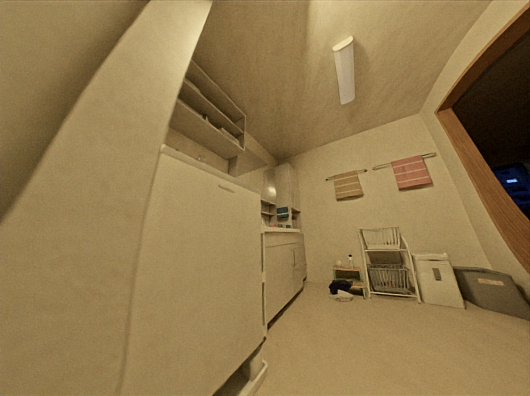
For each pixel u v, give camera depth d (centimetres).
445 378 48.9
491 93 135.4
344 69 110.4
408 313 92.8
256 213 76.5
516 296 82.3
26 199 12.5
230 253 55.2
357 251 167.4
